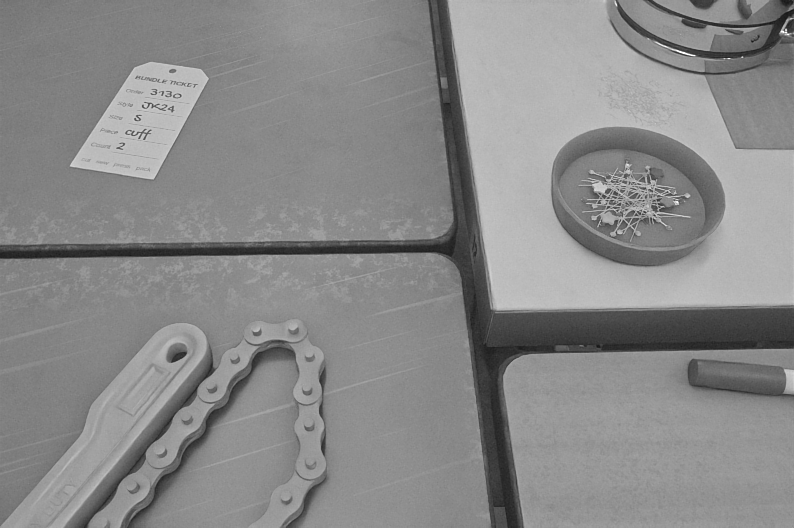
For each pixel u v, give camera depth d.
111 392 0.365
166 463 0.348
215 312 0.418
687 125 0.502
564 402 0.389
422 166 0.497
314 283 0.433
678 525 0.351
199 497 0.352
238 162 0.494
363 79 0.553
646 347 0.615
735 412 0.389
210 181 0.482
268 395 0.386
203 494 0.353
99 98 0.530
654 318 0.413
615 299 0.408
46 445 0.366
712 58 0.523
